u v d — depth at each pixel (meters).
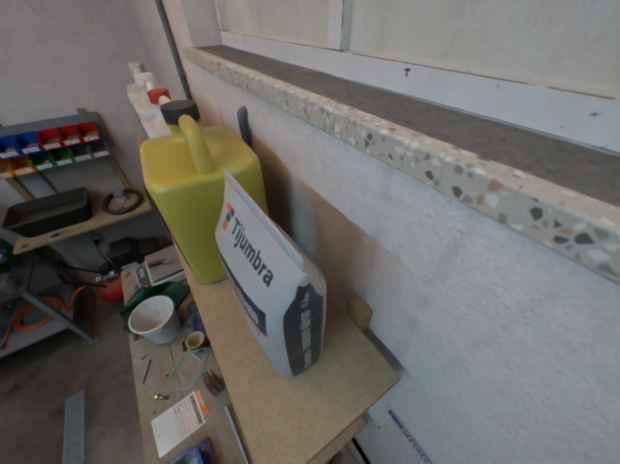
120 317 2.332
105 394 1.871
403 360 0.421
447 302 0.286
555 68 0.217
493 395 0.284
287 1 0.469
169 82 1.334
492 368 0.270
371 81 0.361
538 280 0.197
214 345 0.438
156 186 0.370
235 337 0.448
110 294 2.187
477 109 0.263
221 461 0.957
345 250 0.440
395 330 0.405
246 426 0.353
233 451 0.978
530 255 0.195
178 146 0.448
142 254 2.168
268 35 0.566
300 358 0.335
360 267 0.420
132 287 1.555
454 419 0.365
